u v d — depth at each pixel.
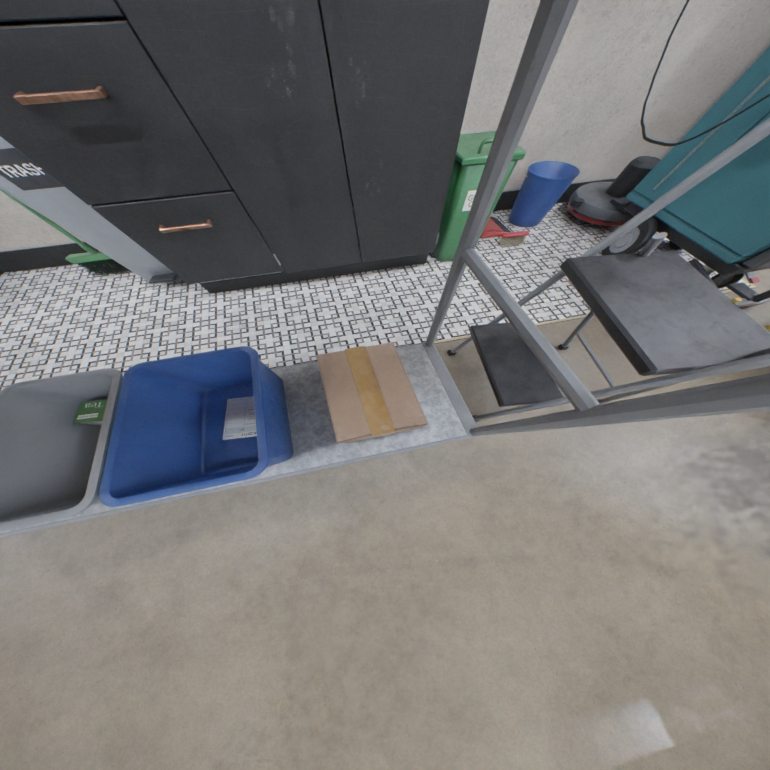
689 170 0.779
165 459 0.395
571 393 0.209
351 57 0.445
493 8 0.654
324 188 0.653
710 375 0.291
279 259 0.847
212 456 0.467
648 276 0.387
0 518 0.331
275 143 0.542
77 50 0.383
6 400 0.377
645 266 0.398
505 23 0.683
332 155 0.585
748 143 0.265
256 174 0.591
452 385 0.544
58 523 0.423
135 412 0.377
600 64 0.807
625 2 0.690
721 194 0.734
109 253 0.859
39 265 1.071
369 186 0.671
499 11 0.661
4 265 1.041
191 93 0.448
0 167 0.594
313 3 0.385
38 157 0.488
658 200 0.331
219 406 0.516
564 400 0.456
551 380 0.549
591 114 0.942
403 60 0.461
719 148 0.711
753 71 0.623
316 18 0.398
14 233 0.937
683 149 0.776
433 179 0.688
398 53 0.452
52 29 0.362
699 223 0.795
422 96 0.516
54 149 0.482
